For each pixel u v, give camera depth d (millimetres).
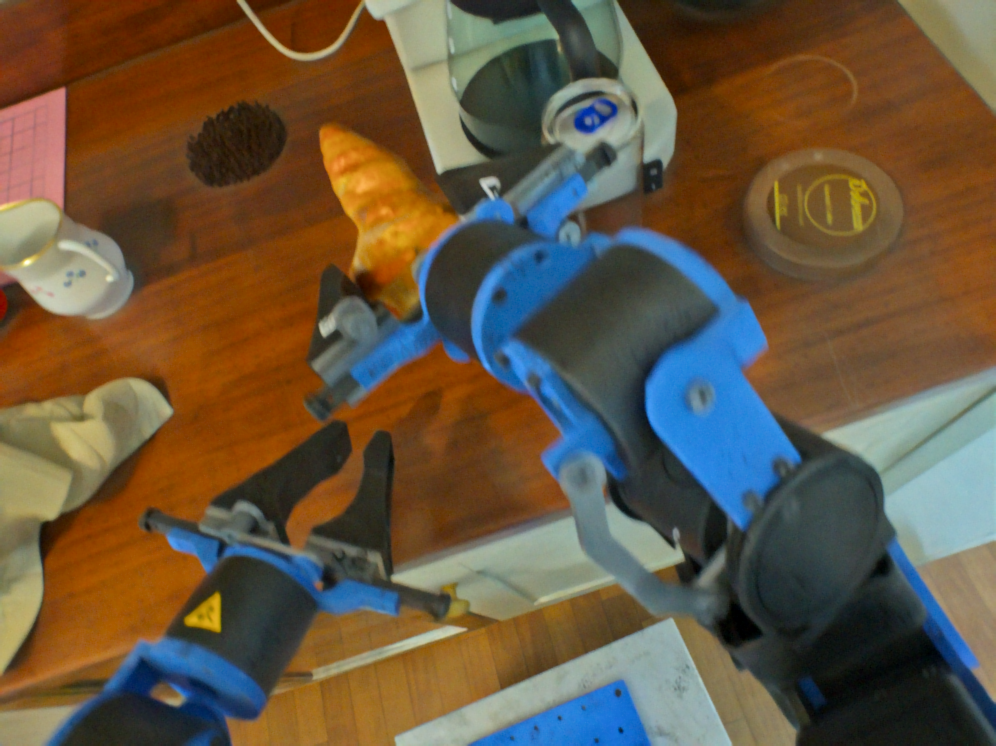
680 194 518
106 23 669
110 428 474
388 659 1281
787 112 532
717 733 737
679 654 776
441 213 363
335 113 623
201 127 631
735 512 196
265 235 577
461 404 478
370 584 325
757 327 183
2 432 478
